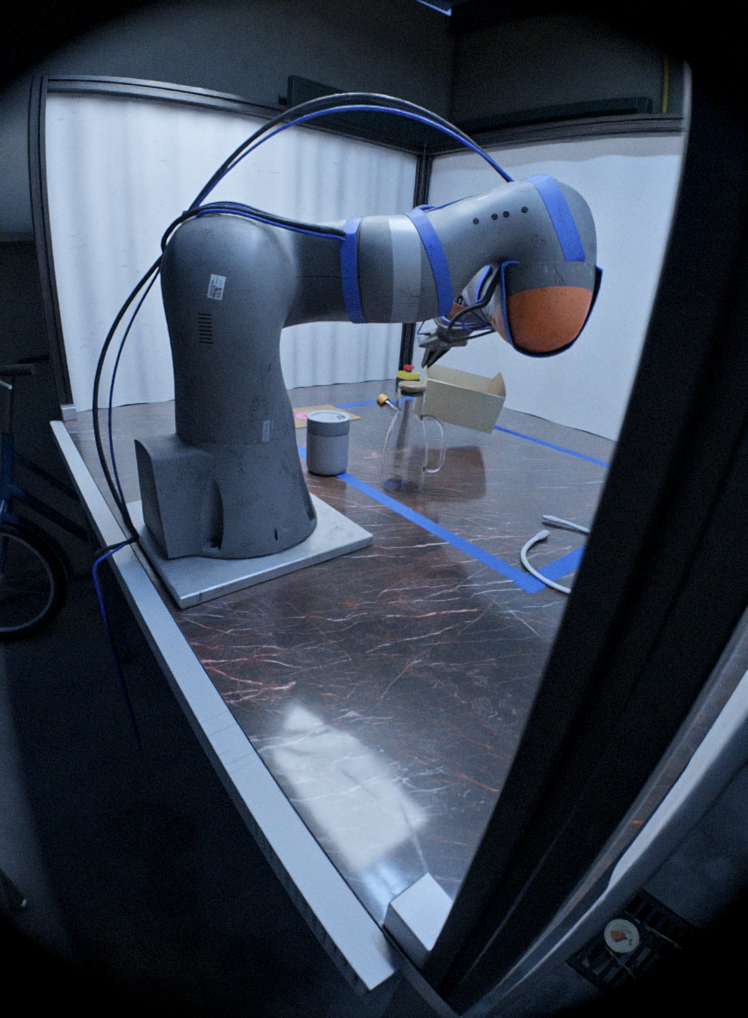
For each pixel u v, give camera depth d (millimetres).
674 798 271
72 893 970
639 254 1201
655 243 1159
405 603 626
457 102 2254
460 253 563
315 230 547
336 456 979
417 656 539
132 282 1286
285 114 536
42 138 973
